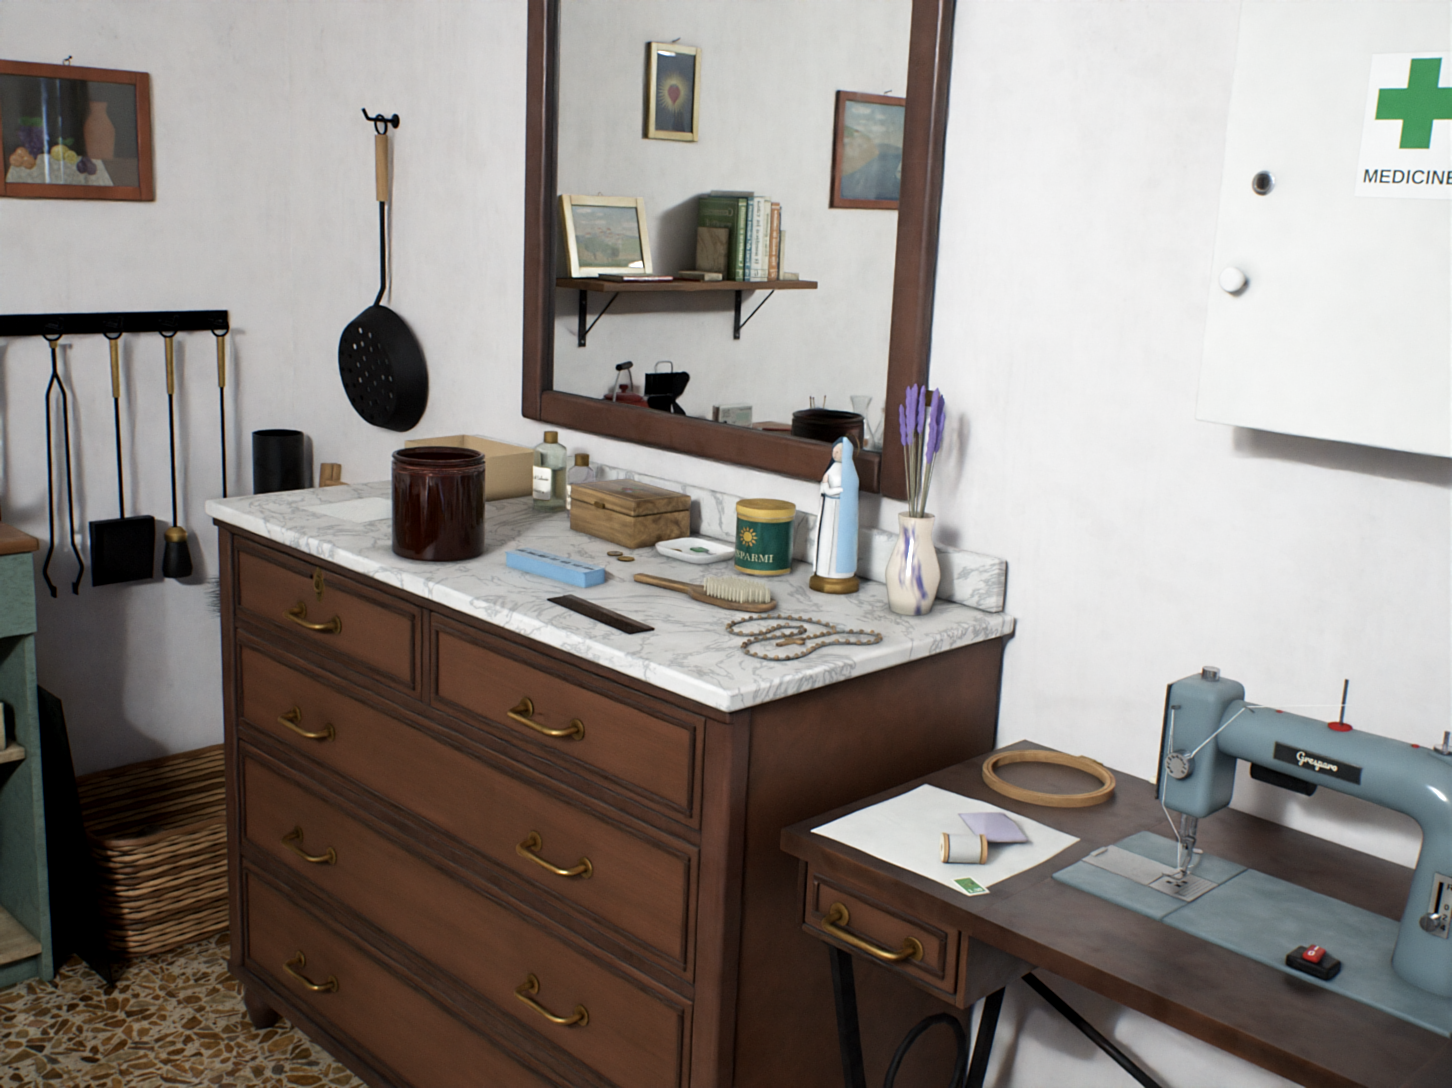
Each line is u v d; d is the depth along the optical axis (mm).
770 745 1687
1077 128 1821
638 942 1790
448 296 2796
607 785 1802
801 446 2161
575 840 1861
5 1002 2660
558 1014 1933
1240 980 1370
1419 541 1591
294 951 2441
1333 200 1463
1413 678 1613
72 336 2901
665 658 1708
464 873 2051
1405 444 1442
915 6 1926
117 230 2923
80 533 2982
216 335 3032
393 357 2830
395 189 2878
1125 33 1761
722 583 1956
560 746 1860
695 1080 1742
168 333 3031
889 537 2067
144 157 2916
